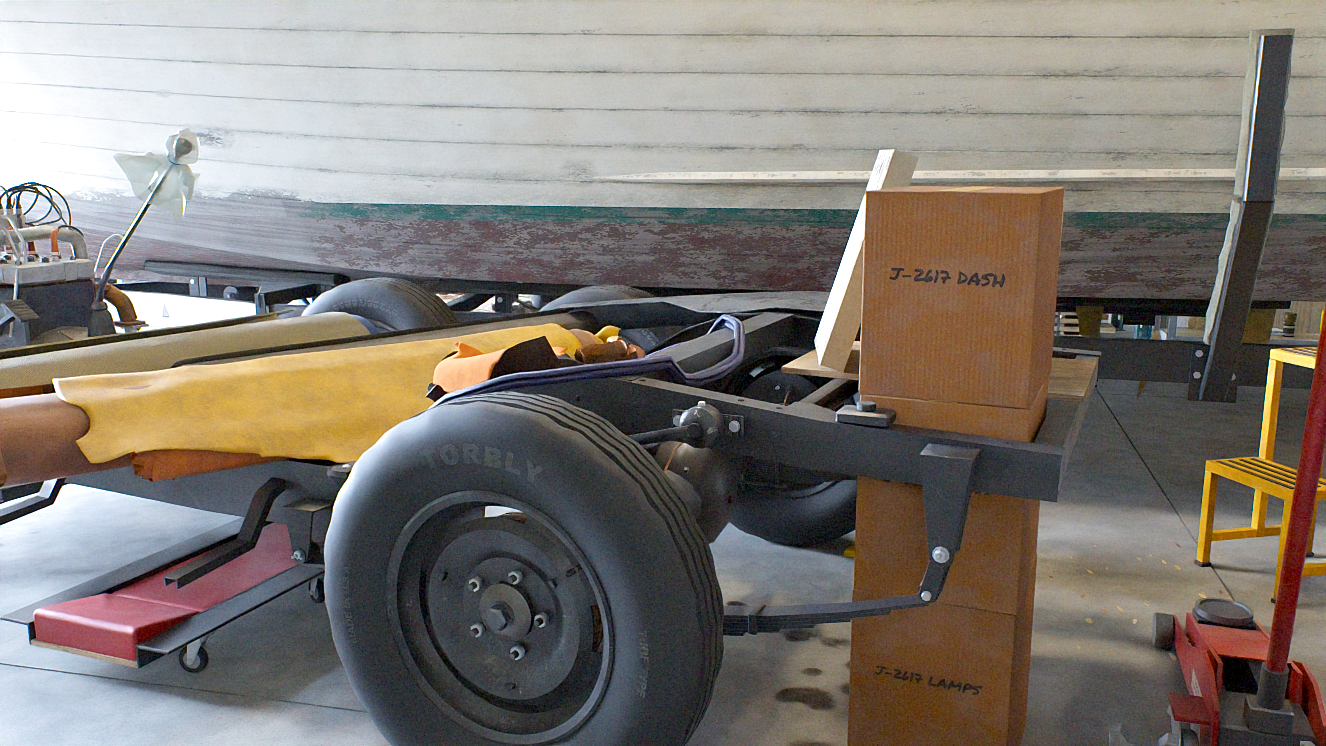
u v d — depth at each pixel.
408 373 2.626
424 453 1.750
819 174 3.470
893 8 3.321
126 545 3.178
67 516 3.438
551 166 3.706
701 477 2.374
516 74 3.643
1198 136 3.203
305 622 2.646
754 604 2.750
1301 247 3.234
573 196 3.721
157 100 4.082
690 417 1.845
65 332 3.228
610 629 1.687
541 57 3.607
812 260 3.590
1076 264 3.396
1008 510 1.778
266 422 2.322
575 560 1.741
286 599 2.785
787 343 2.849
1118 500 3.591
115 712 2.218
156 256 5.003
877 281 1.801
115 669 2.405
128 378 2.377
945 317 1.763
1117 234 3.337
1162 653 2.480
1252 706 1.941
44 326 3.234
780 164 3.508
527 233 3.815
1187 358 3.489
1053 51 3.241
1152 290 3.373
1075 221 3.352
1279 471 2.865
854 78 3.384
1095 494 3.656
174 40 3.961
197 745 2.092
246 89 3.943
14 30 4.163
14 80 4.278
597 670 1.760
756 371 5.787
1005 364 1.736
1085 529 3.309
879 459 1.775
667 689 1.642
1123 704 2.247
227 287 5.356
